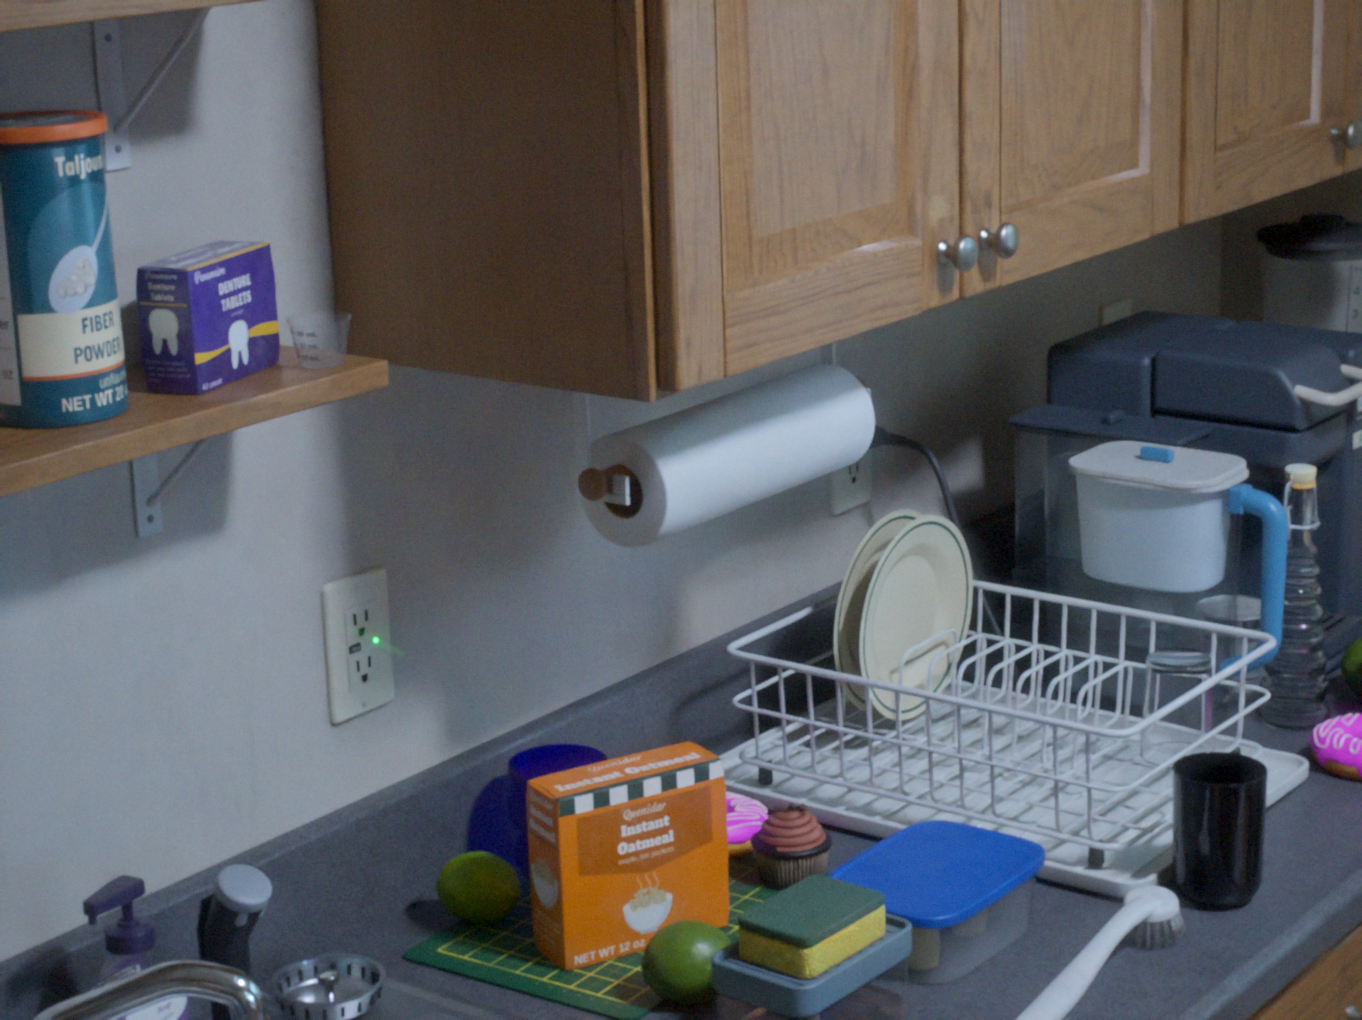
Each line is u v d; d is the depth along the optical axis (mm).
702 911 2066
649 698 2362
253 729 2002
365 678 2087
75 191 1650
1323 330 2676
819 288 1951
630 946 2037
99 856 1895
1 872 1825
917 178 2040
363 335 1995
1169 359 2575
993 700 2473
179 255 1783
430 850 2151
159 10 1609
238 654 1978
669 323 1821
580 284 1853
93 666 1866
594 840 1998
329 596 2039
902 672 2384
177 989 1651
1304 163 2595
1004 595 2850
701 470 2001
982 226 2123
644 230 1807
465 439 2148
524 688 2254
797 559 2560
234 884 1838
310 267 1981
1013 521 2843
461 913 2082
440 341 1948
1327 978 2135
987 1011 1934
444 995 1978
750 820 2206
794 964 1815
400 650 2121
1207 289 3187
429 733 2164
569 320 1867
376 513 2077
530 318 1889
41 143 1631
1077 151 2232
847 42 1937
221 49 1880
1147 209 2345
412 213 1935
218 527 1943
